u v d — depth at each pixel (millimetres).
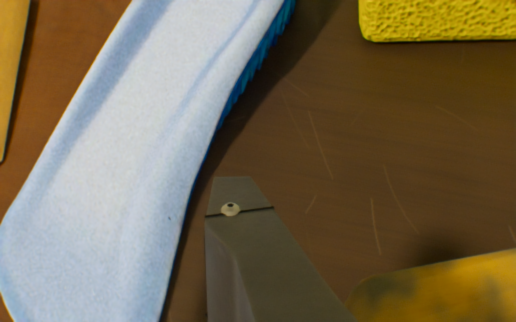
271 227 129
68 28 289
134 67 257
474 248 225
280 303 107
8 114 267
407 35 261
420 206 234
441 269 187
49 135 264
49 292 227
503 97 251
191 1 264
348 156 246
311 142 251
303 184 243
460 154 242
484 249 224
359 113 255
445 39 262
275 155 250
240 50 246
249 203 138
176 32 260
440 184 237
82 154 245
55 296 226
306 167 246
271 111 259
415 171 241
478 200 233
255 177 247
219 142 255
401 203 235
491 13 250
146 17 260
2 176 257
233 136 256
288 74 267
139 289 224
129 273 226
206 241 131
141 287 224
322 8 280
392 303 183
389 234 231
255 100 262
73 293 226
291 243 123
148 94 252
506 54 260
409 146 246
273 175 246
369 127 251
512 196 232
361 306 184
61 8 295
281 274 115
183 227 240
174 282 231
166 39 259
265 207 136
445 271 186
